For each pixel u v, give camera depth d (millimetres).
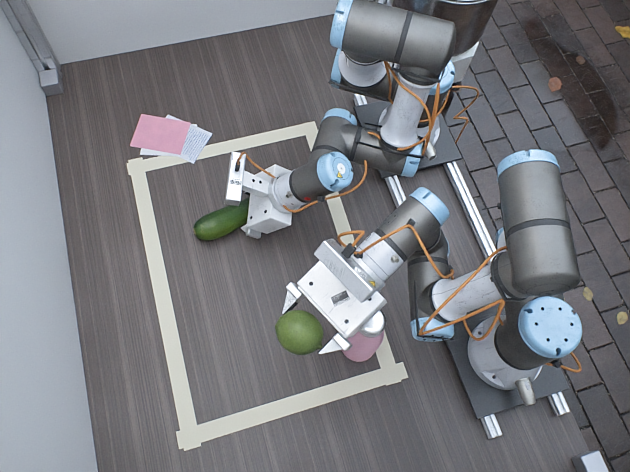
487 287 726
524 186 689
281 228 1041
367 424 979
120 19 1191
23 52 1120
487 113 2255
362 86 1010
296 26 1340
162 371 995
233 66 1280
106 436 946
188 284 1063
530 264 652
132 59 1271
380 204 1158
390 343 1040
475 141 2196
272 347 1024
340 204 1152
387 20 791
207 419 967
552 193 680
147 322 1029
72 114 1202
